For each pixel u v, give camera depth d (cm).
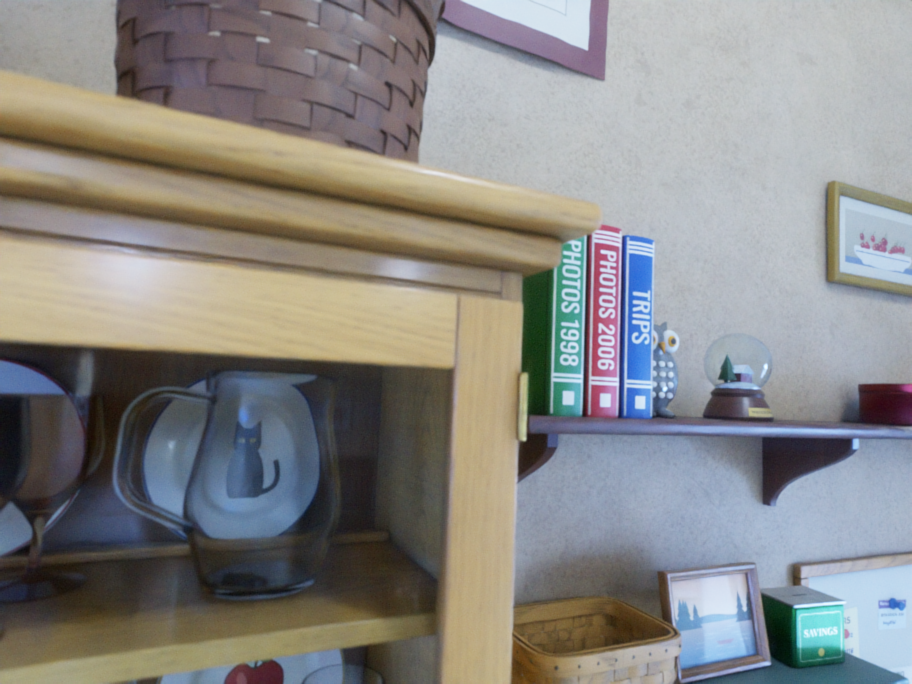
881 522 116.6
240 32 41.7
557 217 41.6
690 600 82.1
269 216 35.6
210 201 34.1
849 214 116.3
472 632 40.5
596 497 88.1
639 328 69.8
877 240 119.8
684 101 100.8
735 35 107.2
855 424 92.5
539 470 84.1
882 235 120.5
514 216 40.7
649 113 97.2
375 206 38.5
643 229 95.2
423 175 37.2
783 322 108.1
